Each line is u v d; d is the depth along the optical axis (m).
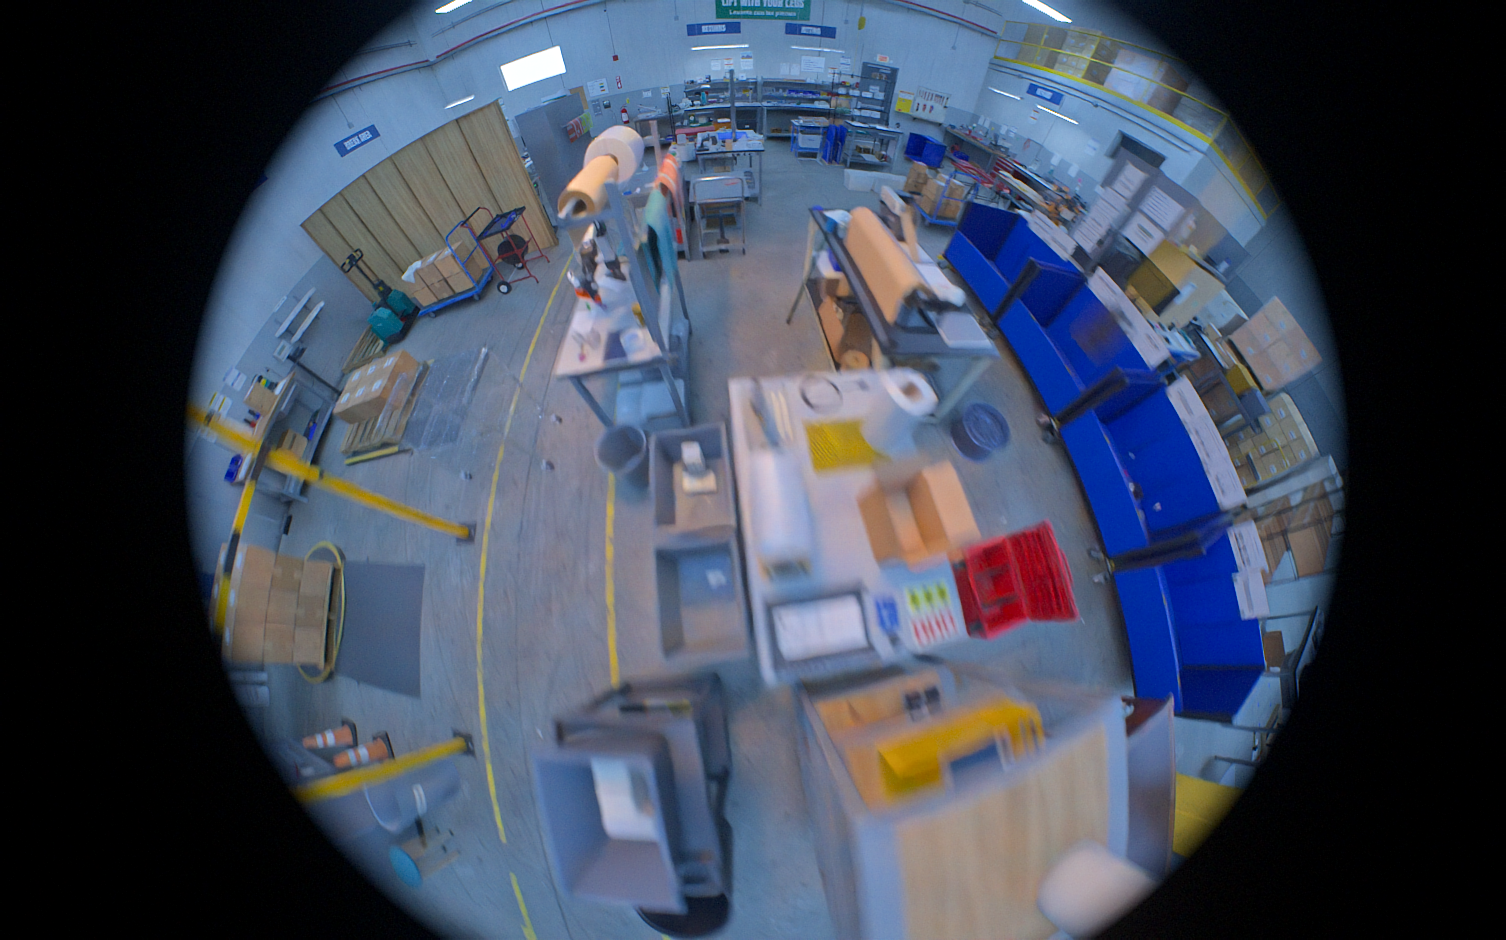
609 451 1.926
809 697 0.961
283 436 1.663
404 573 1.699
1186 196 0.902
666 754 0.824
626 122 5.096
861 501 1.122
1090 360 2.250
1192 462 1.364
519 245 2.794
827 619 0.982
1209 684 0.864
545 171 3.194
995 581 1.820
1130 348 1.797
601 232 1.346
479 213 2.766
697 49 3.905
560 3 2.240
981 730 0.529
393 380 2.081
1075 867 0.181
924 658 1.150
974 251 2.677
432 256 2.536
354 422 2.087
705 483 1.766
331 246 1.940
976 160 5.851
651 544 1.361
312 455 1.955
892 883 0.248
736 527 1.699
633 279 1.035
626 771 0.702
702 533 1.671
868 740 0.596
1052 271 2.021
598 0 2.398
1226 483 1.083
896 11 3.084
